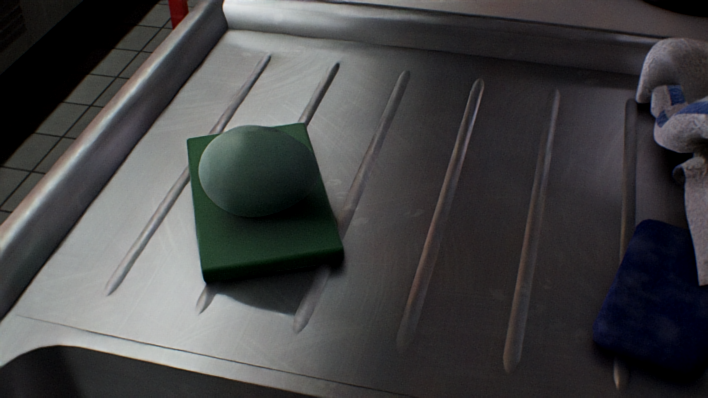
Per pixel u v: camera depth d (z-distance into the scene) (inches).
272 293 21.22
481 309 20.62
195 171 24.39
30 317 20.74
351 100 27.96
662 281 20.39
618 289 20.15
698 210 21.60
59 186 23.34
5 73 94.83
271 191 21.57
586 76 28.84
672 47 25.91
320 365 19.41
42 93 96.84
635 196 23.79
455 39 30.06
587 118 26.87
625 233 22.53
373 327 20.27
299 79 29.06
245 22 31.80
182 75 28.96
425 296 21.01
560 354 19.45
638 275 20.52
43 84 98.39
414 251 22.28
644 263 20.84
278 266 21.62
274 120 27.17
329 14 30.98
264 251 21.71
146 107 27.02
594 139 25.97
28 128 91.32
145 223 23.41
